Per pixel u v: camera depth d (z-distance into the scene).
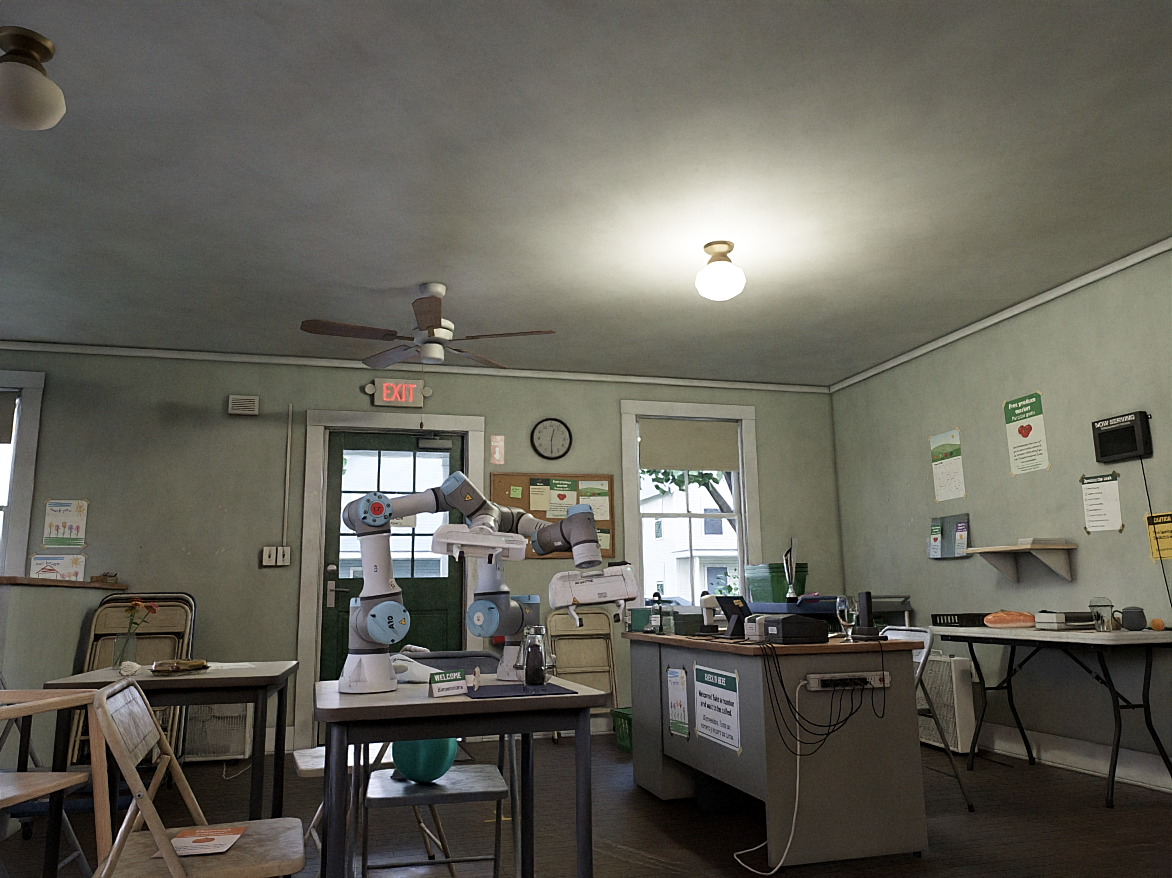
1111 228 3.927
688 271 4.366
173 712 4.300
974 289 4.695
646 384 6.449
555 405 6.226
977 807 3.745
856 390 6.522
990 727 5.043
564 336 5.422
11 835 3.543
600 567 6.105
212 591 5.400
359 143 3.091
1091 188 3.531
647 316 5.060
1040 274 4.487
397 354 4.711
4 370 5.284
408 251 4.058
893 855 3.083
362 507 1.840
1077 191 3.556
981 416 5.224
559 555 6.022
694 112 2.927
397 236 3.888
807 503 6.639
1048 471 4.711
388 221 3.733
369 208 3.606
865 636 3.201
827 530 6.645
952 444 5.465
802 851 2.941
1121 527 4.256
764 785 2.991
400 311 4.902
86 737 4.144
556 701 1.781
